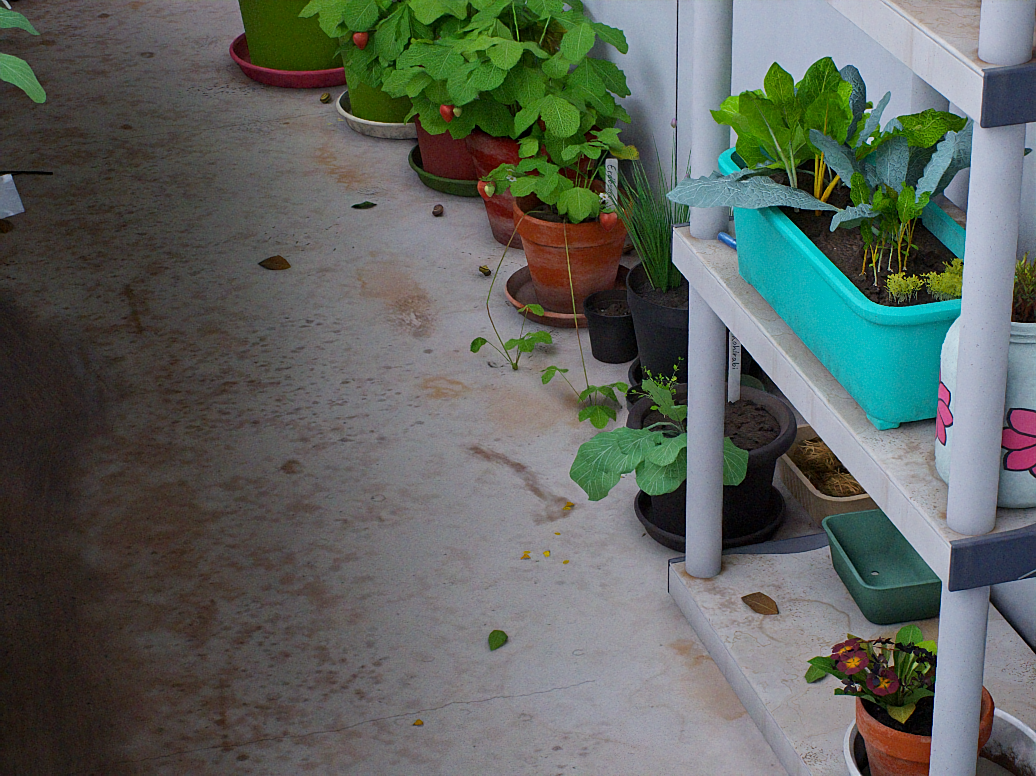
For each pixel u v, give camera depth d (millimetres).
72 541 3190
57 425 3464
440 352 3640
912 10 2140
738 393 3192
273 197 4151
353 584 3088
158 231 4037
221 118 4467
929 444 2365
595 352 3604
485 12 3920
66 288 3854
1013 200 2078
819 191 2522
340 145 4346
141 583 3099
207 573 3116
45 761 2775
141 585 3094
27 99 4567
